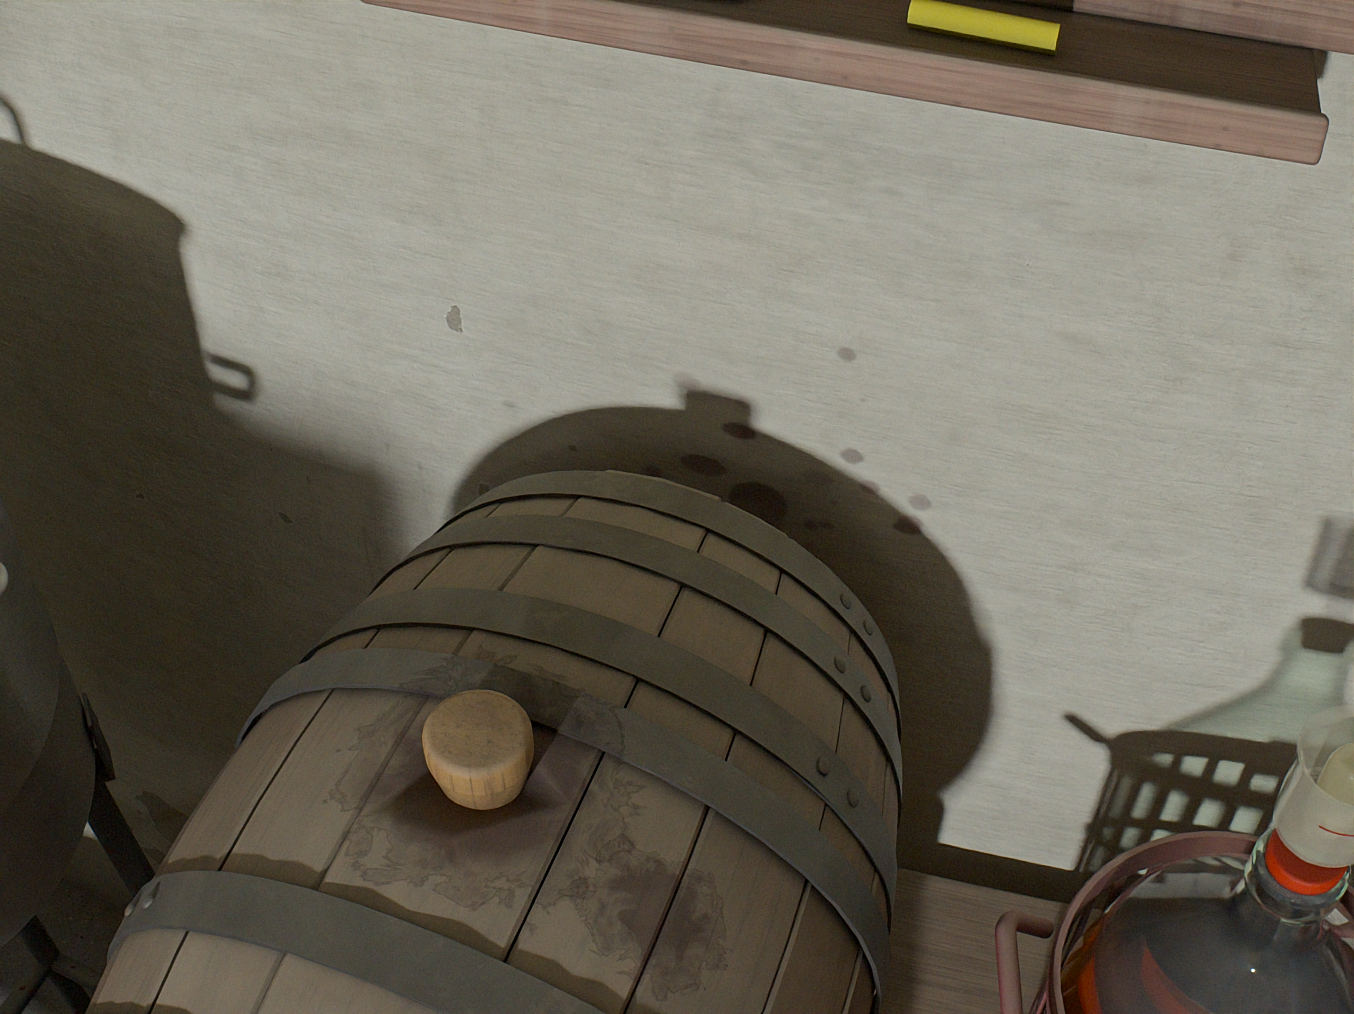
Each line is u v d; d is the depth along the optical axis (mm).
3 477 1038
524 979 438
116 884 1369
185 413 911
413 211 767
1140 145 625
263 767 536
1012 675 789
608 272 744
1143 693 767
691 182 704
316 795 506
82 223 863
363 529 903
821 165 678
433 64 721
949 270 681
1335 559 688
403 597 624
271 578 966
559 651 572
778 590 658
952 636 788
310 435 877
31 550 1075
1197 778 786
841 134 667
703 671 581
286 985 427
